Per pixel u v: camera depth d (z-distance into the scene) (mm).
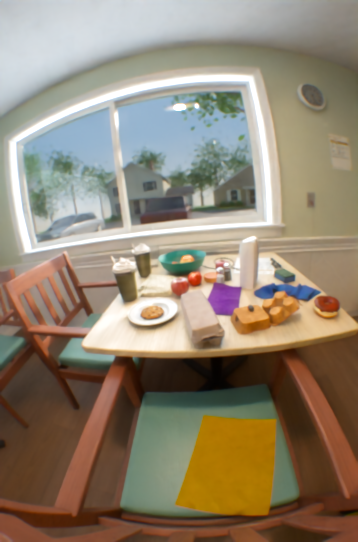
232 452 399
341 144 959
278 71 823
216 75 922
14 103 971
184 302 624
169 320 650
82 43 608
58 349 1589
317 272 1350
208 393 632
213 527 161
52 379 1227
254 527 133
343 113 845
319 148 1016
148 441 466
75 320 1786
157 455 418
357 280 1319
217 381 1097
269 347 470
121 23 507
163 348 519
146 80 970
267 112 974
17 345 966
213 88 1061
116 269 746
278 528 226
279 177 1132
